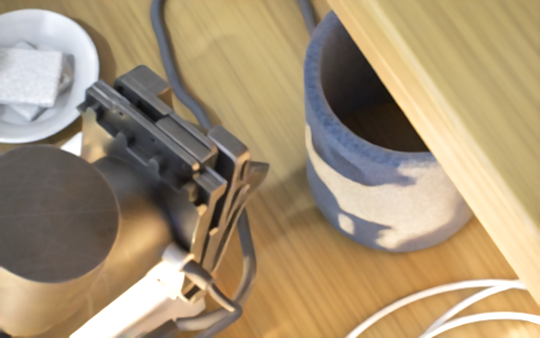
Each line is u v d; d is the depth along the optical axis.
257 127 0.733
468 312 0.675
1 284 0.408
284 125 0.733
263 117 0.736
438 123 0.291
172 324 0.617
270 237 0.701
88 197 0.424
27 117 0.731
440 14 0.295
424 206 0.625
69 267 0.408
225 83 0.748
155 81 0.521
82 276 0.408
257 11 0.771
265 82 0.747
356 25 0.315
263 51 0.757
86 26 0.772
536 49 0.290
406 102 0.307
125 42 0.765
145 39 0.765
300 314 0.679
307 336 0.673
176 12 0.773
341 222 0.680
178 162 0.500
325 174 0.642
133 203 0.505
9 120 0.738
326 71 0.642
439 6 0.296
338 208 0.665
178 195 0.504
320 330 0.674
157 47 0.762
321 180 0.657
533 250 0.272
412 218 0.640
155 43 0.764
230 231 0.597
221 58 0.756
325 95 0.664
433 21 0.295
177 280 0.545
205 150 0.502
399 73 0.301
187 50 0.760
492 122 0.281
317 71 0.603
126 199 0.504
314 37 0.611
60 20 0.754
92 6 0.779
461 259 0.689
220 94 0.745
